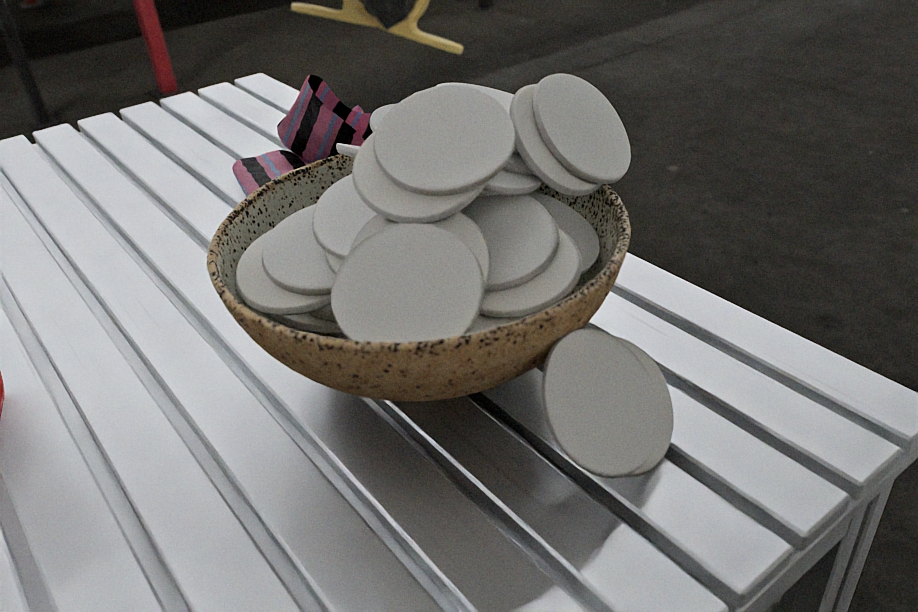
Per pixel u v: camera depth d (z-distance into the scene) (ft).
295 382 1.447
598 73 10.512
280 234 1.337
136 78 11.525
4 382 1.501
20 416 1.416
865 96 9.220
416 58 11.564
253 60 11.956
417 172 1.225
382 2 0.995
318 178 1.588
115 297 1.731
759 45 11.055
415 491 1.209
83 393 1.459
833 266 6.275
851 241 6.573
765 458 1.223
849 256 6.383
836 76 9.832
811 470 1.236
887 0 12.486
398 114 1.290
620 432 1.166
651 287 1.637
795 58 10.497
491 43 11.966
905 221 6.789
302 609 1.054
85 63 12.306
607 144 1.427
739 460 1.223
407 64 11.351
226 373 1.482
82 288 1.847
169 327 1.621
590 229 1.407
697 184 7.619
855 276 6.139
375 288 1.156
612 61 10.892
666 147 8.386
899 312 5.721
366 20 1.036
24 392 1.472
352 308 1.142
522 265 1.210
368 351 1.061
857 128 8.478
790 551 1.084
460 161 1.230
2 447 1.351
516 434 1.355
